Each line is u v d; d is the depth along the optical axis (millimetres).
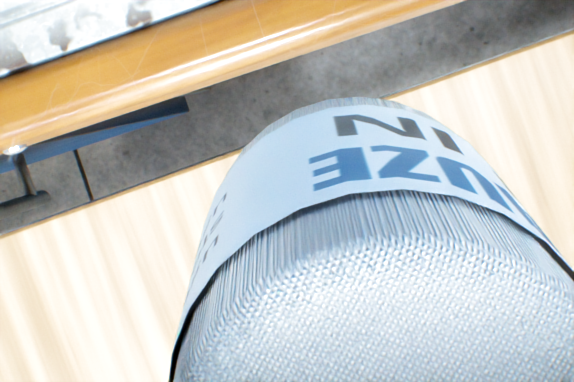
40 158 1100
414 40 1170
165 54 272
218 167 468
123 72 275
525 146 439
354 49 1185
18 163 840
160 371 486
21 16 279
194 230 474
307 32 264
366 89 1188
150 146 1250
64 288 491
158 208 476
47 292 493
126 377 490
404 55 1174
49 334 495
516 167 441
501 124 440
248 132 1223
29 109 281
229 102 1223
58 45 278
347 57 1188
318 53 1194
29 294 495
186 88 285
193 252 475
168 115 1069
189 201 473
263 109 1216
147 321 484
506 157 441
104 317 488
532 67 434
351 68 1189
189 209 473
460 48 1161
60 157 1275
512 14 1145
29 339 498
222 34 268
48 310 494
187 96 1233
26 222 1296
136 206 478
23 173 841
